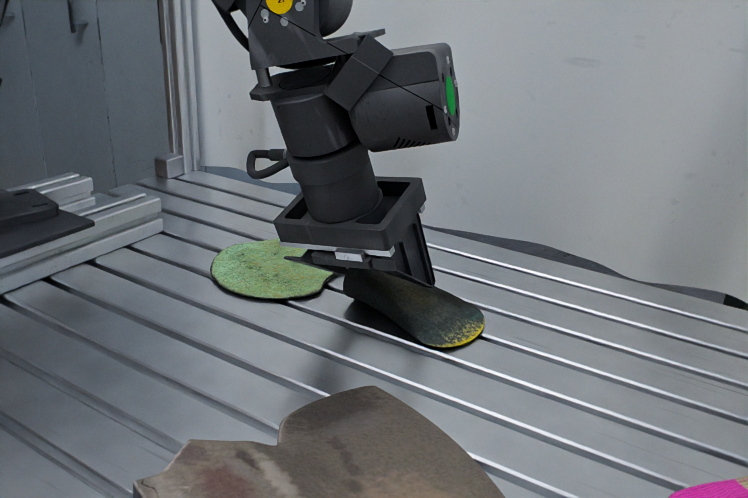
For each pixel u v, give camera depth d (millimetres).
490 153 747
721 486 411
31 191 701
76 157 1717
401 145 460
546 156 724
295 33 431
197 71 939
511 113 720
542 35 677
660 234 664
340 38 449
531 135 721
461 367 541
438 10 731
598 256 723
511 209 763
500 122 729
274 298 617
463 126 753
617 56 652
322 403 466
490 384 510
